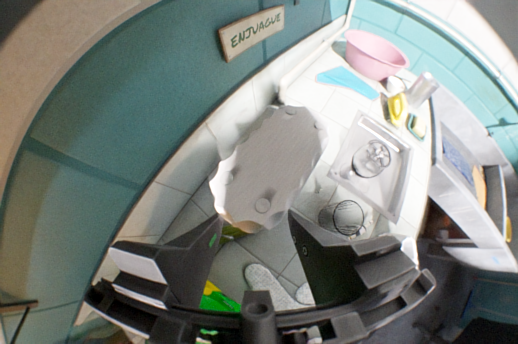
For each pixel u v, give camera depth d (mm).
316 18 343
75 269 119
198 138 271
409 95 392
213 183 91
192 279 61
